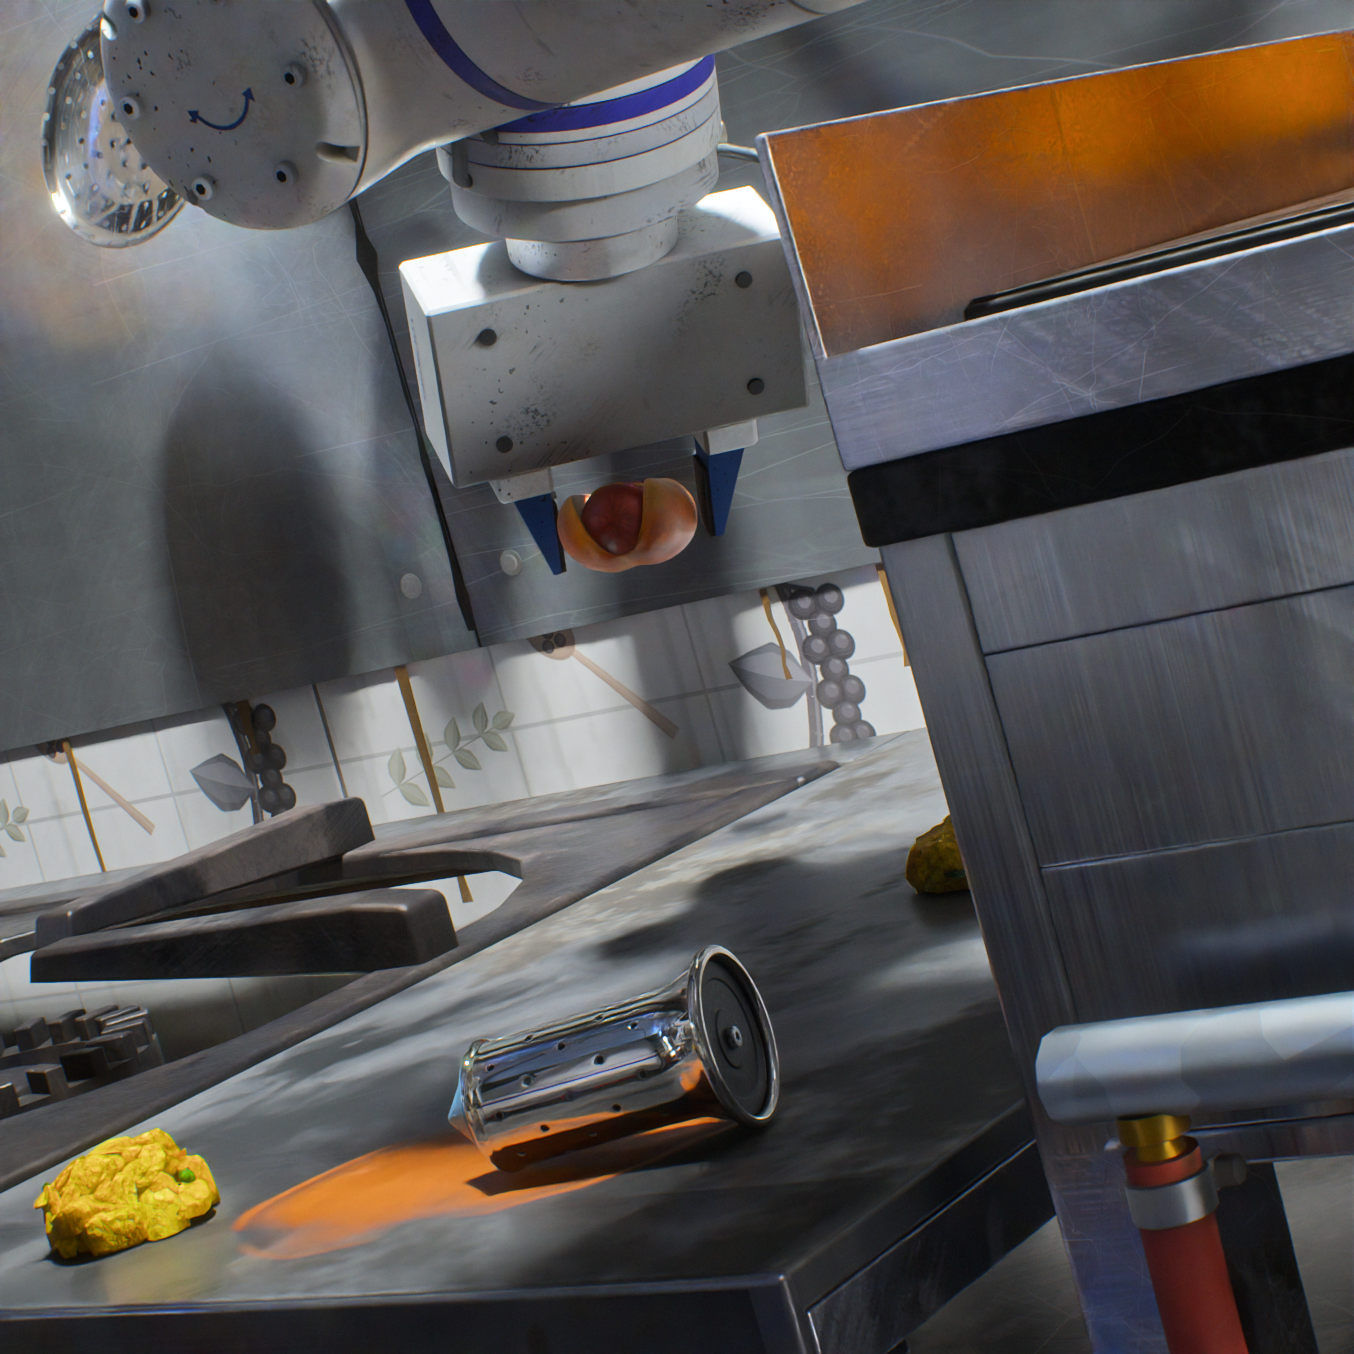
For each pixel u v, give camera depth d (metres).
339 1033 1.179
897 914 1.115
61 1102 1.190
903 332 0.751
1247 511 0.679
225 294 1.755
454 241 1.660
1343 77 0.989
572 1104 0.870
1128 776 0.710
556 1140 0.877
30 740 1.922
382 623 1.747
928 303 0.762
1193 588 0.690
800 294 0.722
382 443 1.718
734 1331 0.747
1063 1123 0.697
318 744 1.796
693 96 1.091
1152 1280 0.694
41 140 1.692
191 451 1.795
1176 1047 0.673
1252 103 0.930
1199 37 1.407
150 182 1.657
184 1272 0.886
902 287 0.754
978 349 0.700
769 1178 0.821
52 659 1.895
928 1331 1.164
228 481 1.785
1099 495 0.692
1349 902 0.686
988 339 0.698
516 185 1.087
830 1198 0.787
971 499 0.710
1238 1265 0.733
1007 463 0.703
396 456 1.714
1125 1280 0.740
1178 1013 0.684
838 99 1.516
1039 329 0.691
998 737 0.726
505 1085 0.877
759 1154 0.847
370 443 1.722
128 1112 1.121
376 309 1.699
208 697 1.831
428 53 0.923
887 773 1.437
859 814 1.347
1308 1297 1.083
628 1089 0.864
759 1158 0.843
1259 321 0.662
